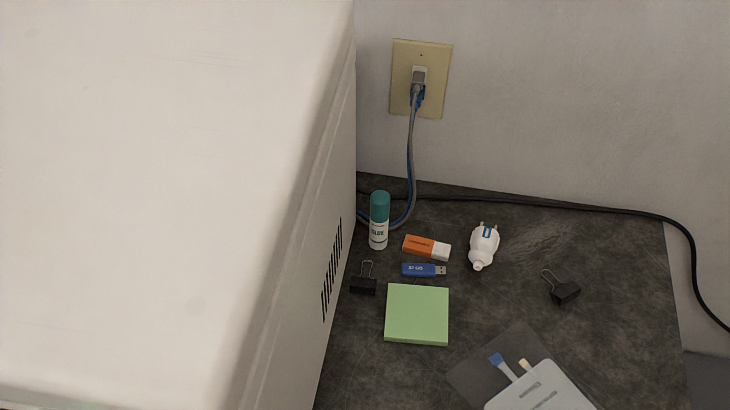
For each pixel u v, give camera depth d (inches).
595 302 30.42
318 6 21.45
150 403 12.75
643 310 30.18
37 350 13.27
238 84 18.81
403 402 27.04
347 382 27.58
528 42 27.28
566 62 27.71
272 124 17.74
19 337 13.45
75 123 17.65
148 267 14.64
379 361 28.25
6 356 13.17
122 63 19.36
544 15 26.13
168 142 17.23
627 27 25.87
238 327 13.82
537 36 26.97
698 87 27.47
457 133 32.17
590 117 29.84
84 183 16.24
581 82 28.39
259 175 16.51
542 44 27.23
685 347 44.02
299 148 17.34
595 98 28.93
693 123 29.02
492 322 29.62
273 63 19.46
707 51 26.05
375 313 29.82
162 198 15.96
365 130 33.18
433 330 28.85
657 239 32.95
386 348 28.66
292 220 17.07
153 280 14.42
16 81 18.75
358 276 30.81
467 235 32.90
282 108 18.17
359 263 31.64
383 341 28.89
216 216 15.63
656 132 29.82
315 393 26.71
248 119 17.85
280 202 16.09
